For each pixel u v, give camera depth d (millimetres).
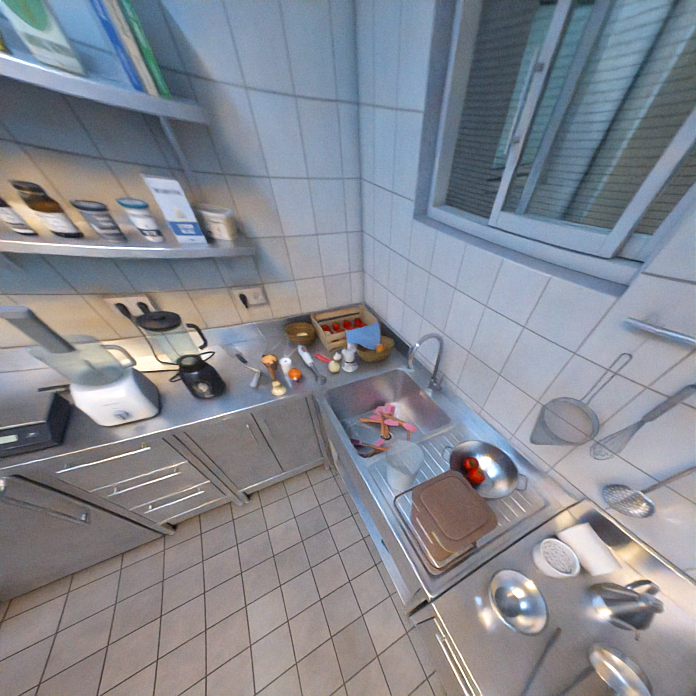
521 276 871
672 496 750
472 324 1107
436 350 1381
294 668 1378
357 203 1536
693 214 581
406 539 913
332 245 1606
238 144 1222
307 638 1448
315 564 1678
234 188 1287
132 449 1237
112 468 1262
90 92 881
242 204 1328
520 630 708
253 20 1097
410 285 1390
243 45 1111
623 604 758
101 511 1399
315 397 1440
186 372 1242
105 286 1321
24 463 1080
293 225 1460
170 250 1113
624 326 700
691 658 789
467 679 847
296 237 1499
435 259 1173
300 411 1542
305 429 1673
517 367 990
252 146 1241
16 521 1253
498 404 1134
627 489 828
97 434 1176
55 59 877
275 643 1436
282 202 1386
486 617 783
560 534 893
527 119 832
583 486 939
